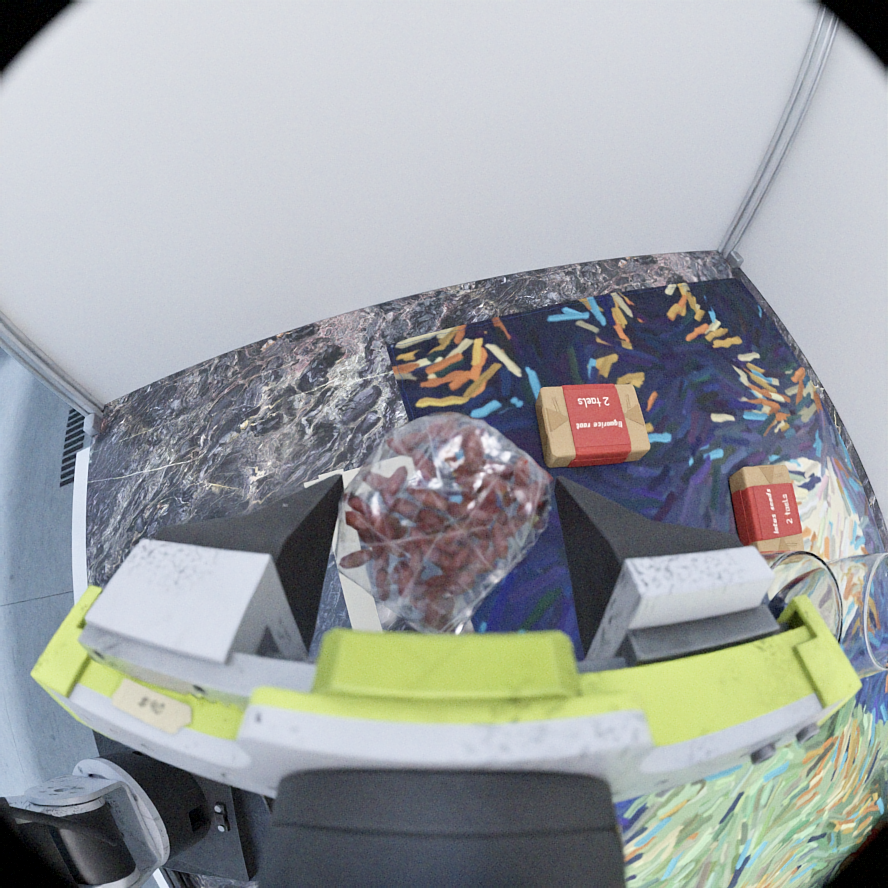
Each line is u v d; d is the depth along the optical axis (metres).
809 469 0.333
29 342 0.255
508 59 0.210
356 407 0.373
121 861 0.085
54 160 0.144
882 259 0.227
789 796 0.192
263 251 0.314
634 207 0.380
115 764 0.153
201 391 0.387
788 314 0.404
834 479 0.327
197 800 0.185
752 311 0.424
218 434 0.365
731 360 0.390
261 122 0.209
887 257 0.219
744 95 0.235
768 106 0.242
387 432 0.362
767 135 0.282
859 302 0.282
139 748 0.054
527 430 0.358
